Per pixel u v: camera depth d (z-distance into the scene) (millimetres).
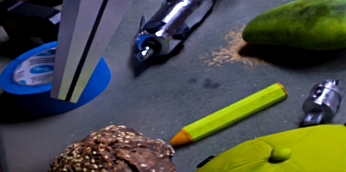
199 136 786
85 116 886
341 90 763
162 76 909
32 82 966
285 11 853
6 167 848
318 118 742
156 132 824
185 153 782
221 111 795
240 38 929
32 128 896
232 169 567
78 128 870
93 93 908
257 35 875
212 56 914
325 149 553
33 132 889
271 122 784
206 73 888
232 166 570
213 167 584
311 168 542
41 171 824
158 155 763
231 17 975
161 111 852
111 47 998
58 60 535
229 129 794
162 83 897
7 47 1080
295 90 816
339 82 780
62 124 886
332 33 809
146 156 754
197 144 788
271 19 862
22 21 1015
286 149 553
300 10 838
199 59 917
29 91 892
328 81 785
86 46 545
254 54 892
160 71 919
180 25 932
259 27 871
